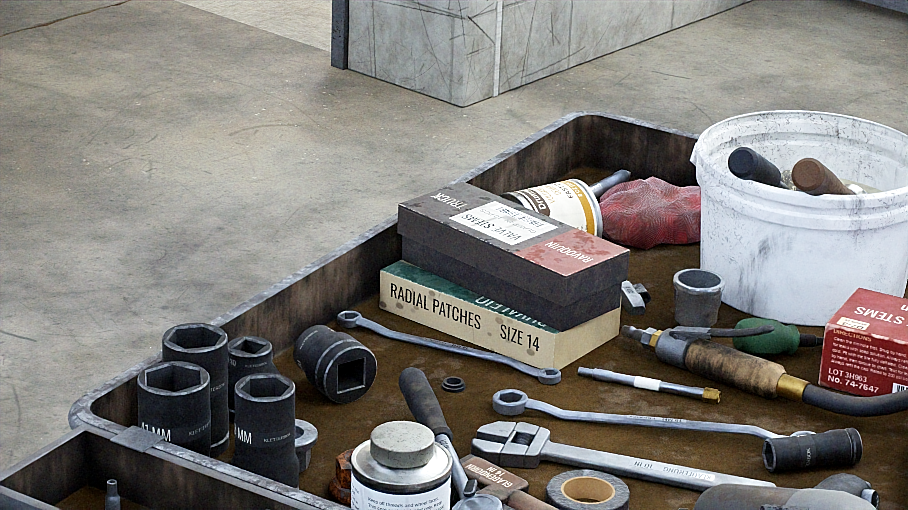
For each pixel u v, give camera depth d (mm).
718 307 2004
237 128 4621
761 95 4927
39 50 5028
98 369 3601
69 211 4190
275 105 4755
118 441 1665
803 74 5068
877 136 2149
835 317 1920
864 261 2015
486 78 4809
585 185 2138
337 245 4091
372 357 1870
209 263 3997
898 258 2041
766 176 2018
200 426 1689
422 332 2002
